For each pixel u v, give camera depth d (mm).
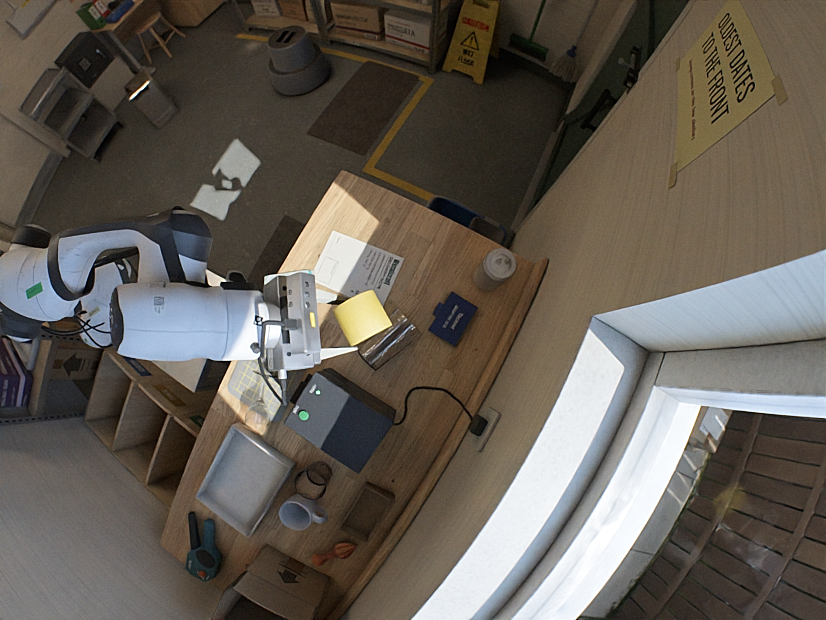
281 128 1980
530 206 1654
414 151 1913
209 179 1947
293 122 1983
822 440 634
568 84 1914
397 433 820
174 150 2008
